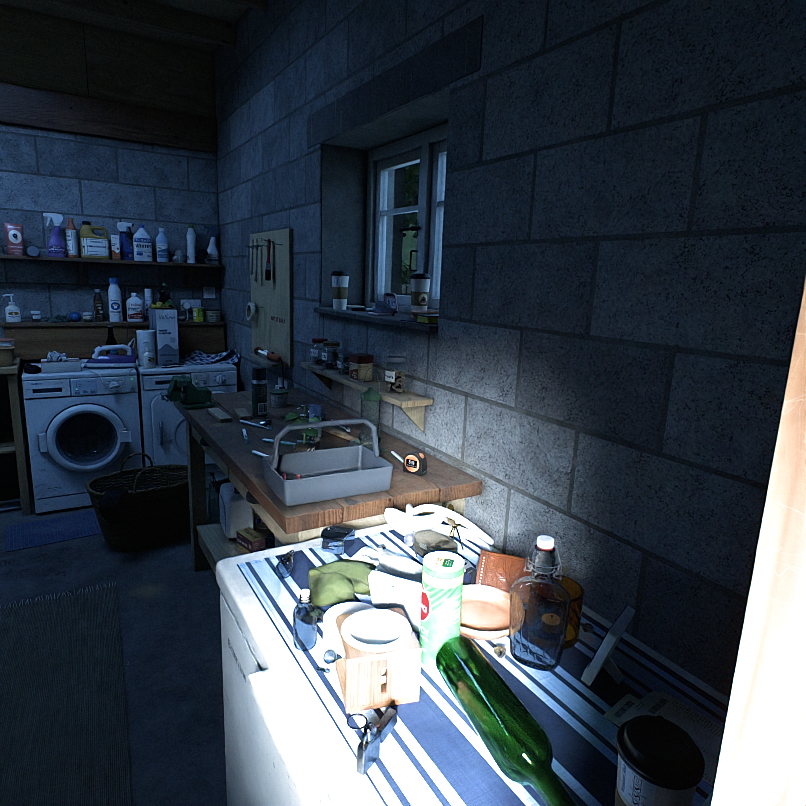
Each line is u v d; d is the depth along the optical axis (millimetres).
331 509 1472
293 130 2816
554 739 792
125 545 2997
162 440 3622
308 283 2802
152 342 3714
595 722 825
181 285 4144
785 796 168
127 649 2247
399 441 2108
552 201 1409
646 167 1184
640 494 1257
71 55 3548
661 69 1138
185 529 3215
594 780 728
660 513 1218
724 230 1058
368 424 1650
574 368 1391
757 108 992
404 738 783
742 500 1067
